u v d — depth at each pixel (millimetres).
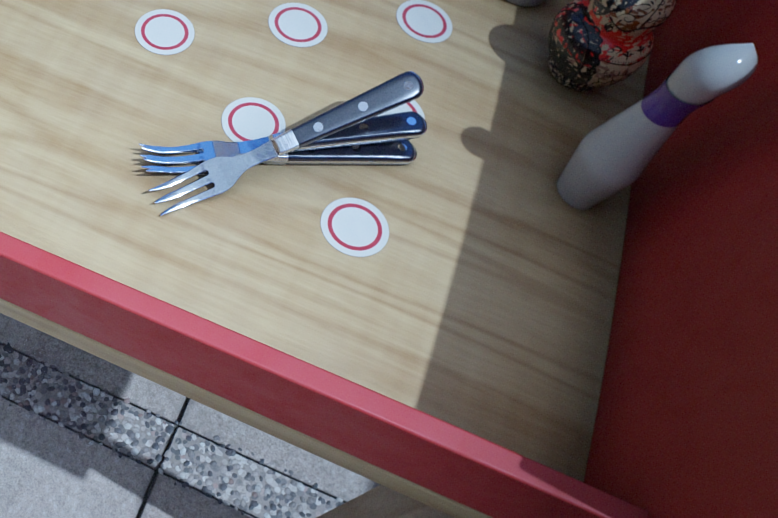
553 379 500
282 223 552
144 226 553
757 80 476
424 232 548
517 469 407
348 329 517
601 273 533
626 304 505
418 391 499
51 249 545
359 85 604
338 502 1036
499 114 592
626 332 490
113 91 604
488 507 452
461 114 592
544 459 478
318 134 542
